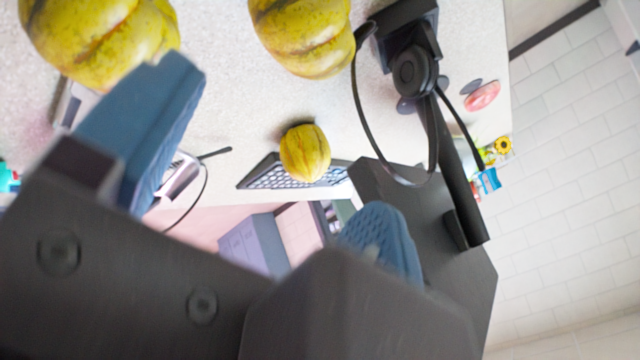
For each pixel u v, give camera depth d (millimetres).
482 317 481
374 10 322
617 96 2351
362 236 120
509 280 2991
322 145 487
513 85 2765
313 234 4195
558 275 2759
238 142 460
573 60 2484
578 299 2692
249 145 484
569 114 2559
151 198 80
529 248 2865
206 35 260
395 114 623
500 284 3041
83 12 123
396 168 484
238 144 466
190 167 307
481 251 731
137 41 146
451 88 614
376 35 327
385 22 324
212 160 475
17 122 227
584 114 2499
